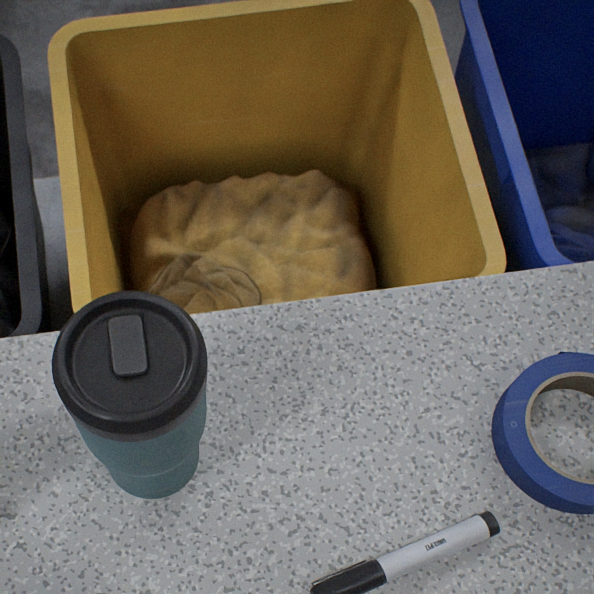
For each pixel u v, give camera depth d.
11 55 0.877
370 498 0.563
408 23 0.918
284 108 1.031
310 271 1.015
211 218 1.035
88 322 0.423
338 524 0.557
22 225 0.804
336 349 0.603
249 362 0.599
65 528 0.557
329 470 0.570
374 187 1.087
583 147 1.117
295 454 0.574
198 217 1.037
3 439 0.580
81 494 0.565
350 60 0.977
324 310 0.614
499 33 0.975
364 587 0.527
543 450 0.575
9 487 0.567
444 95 0.856
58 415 0.586
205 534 0.555
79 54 0.908
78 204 0.812
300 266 1.023
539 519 0.558
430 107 0.885
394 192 1.016
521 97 1.077
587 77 1.063
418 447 0.576
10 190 1.098
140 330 0.420
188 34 0.910
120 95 0.975
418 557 0.532
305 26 0.923
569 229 1.040
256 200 1.052
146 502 0.563
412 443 0.577
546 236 0.796
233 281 0.973
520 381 0.566
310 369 0.597
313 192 1.049
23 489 0.567
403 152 0.974
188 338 0.414
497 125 0.843
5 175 1.071
